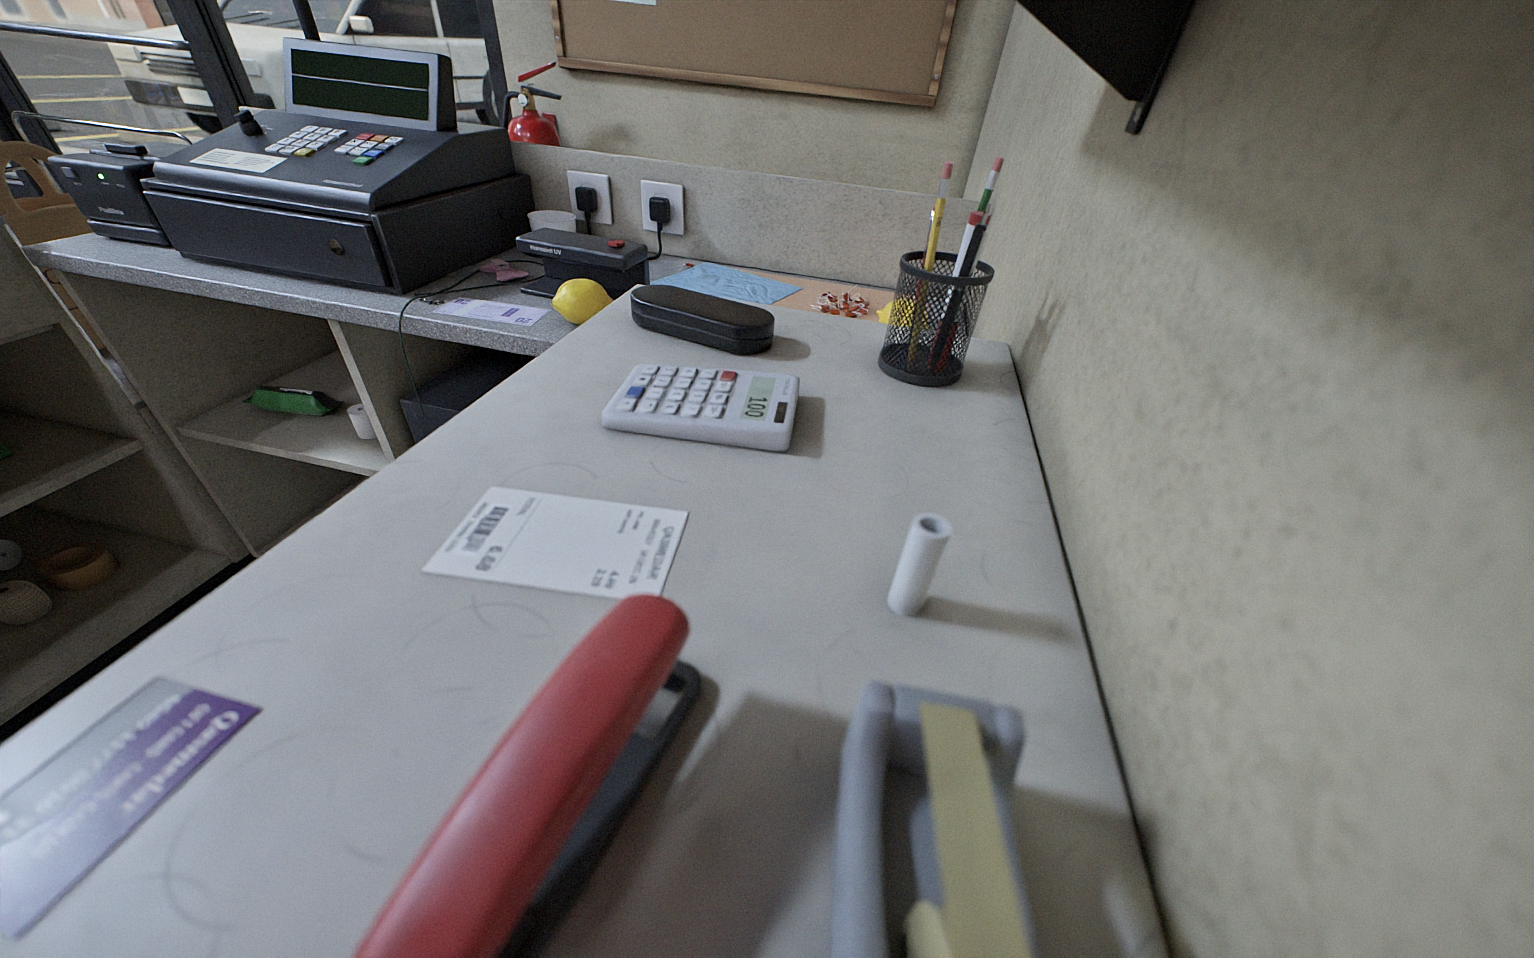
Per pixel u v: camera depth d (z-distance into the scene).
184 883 0.191
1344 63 0.210
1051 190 0.601
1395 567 0.151
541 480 0.376
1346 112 0.204
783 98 1.509
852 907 0.169
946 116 1.454
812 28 1.399
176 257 0.923
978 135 1.463
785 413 0.429
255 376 1.279
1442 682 0.134
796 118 1.530
